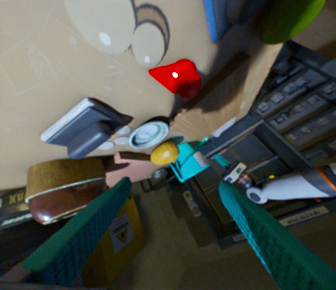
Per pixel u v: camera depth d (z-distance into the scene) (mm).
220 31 128
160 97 190
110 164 269
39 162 178
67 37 88
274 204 1677
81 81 117
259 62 247
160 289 1762
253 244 63
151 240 2134
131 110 183
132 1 89
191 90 150
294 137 1697
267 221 58
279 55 1863
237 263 1824
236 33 159
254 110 2016
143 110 196
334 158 1647
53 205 162
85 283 1183
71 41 91
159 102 199
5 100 101
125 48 112
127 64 124
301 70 1862
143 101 179
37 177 168
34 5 71
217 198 2060
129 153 304
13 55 83
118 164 278
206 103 243
